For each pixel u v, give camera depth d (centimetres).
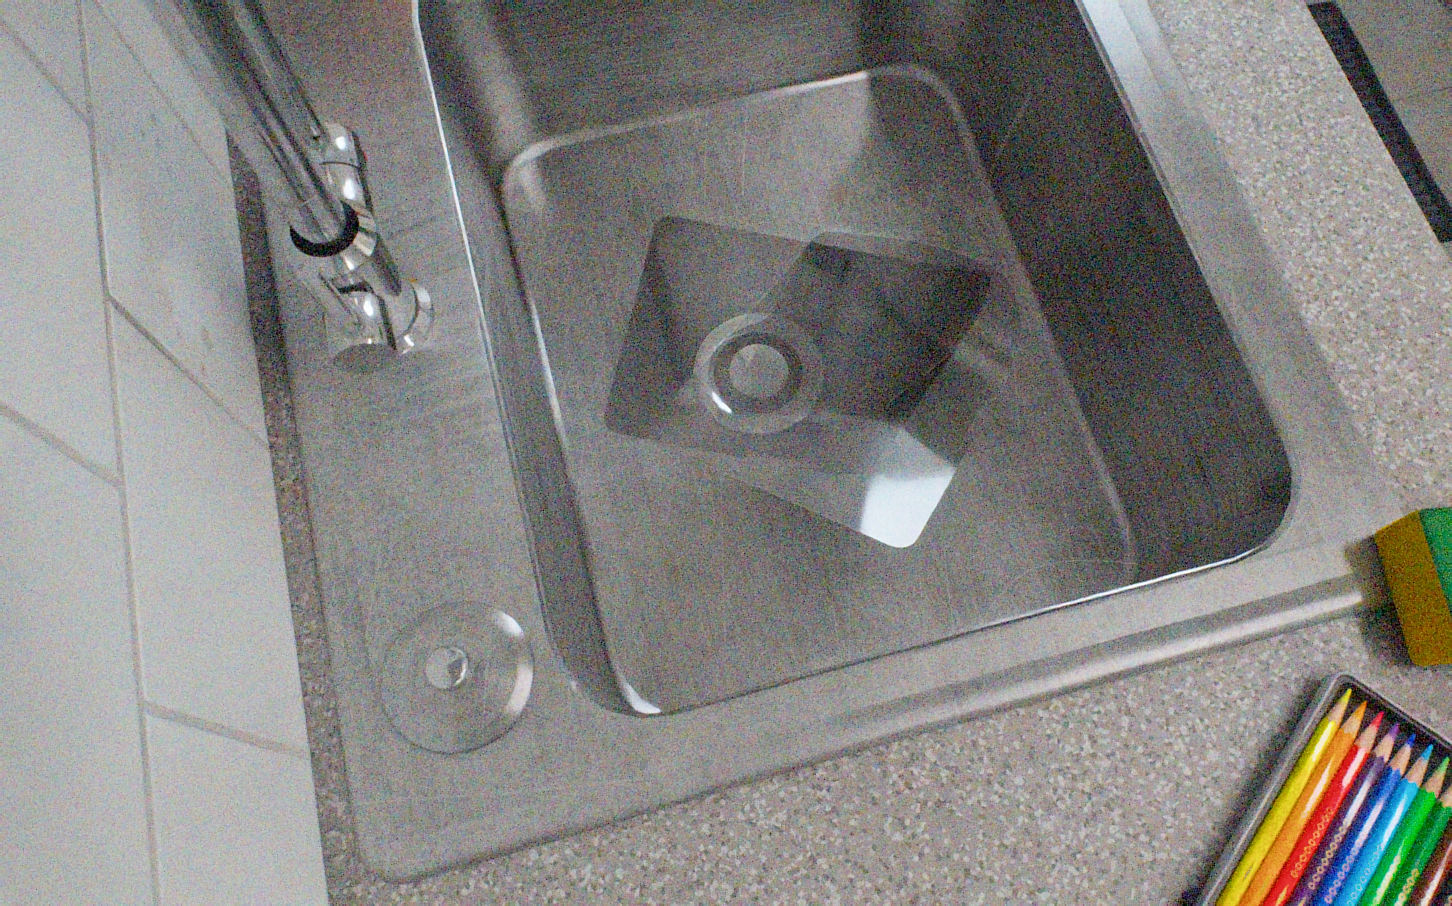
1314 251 58.4
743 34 76.6
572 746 48.9
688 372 74.4
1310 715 48.8
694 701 66.7
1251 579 52.0
